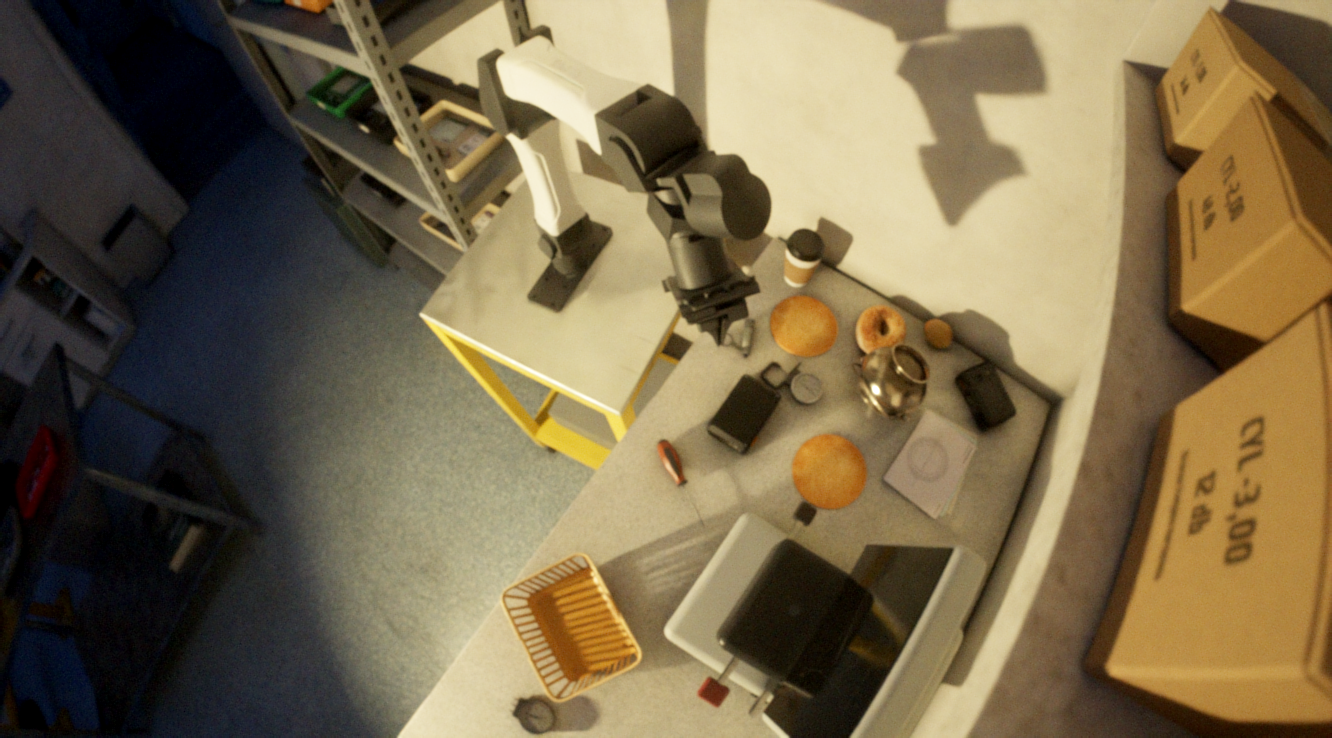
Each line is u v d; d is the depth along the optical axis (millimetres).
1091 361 179
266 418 1731
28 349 1200
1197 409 130
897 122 626
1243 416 104
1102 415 159
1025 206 595
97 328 1740
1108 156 461
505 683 638
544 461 1701
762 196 426
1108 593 131
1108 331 175
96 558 1356
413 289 1993
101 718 947
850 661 334
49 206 1325
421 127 792
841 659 346
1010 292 724
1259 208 121
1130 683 103
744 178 410
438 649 1414
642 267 922
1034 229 612
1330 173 113
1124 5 323
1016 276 694
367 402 1776
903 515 751
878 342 843
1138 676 96
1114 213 215
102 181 1619
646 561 723
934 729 565
